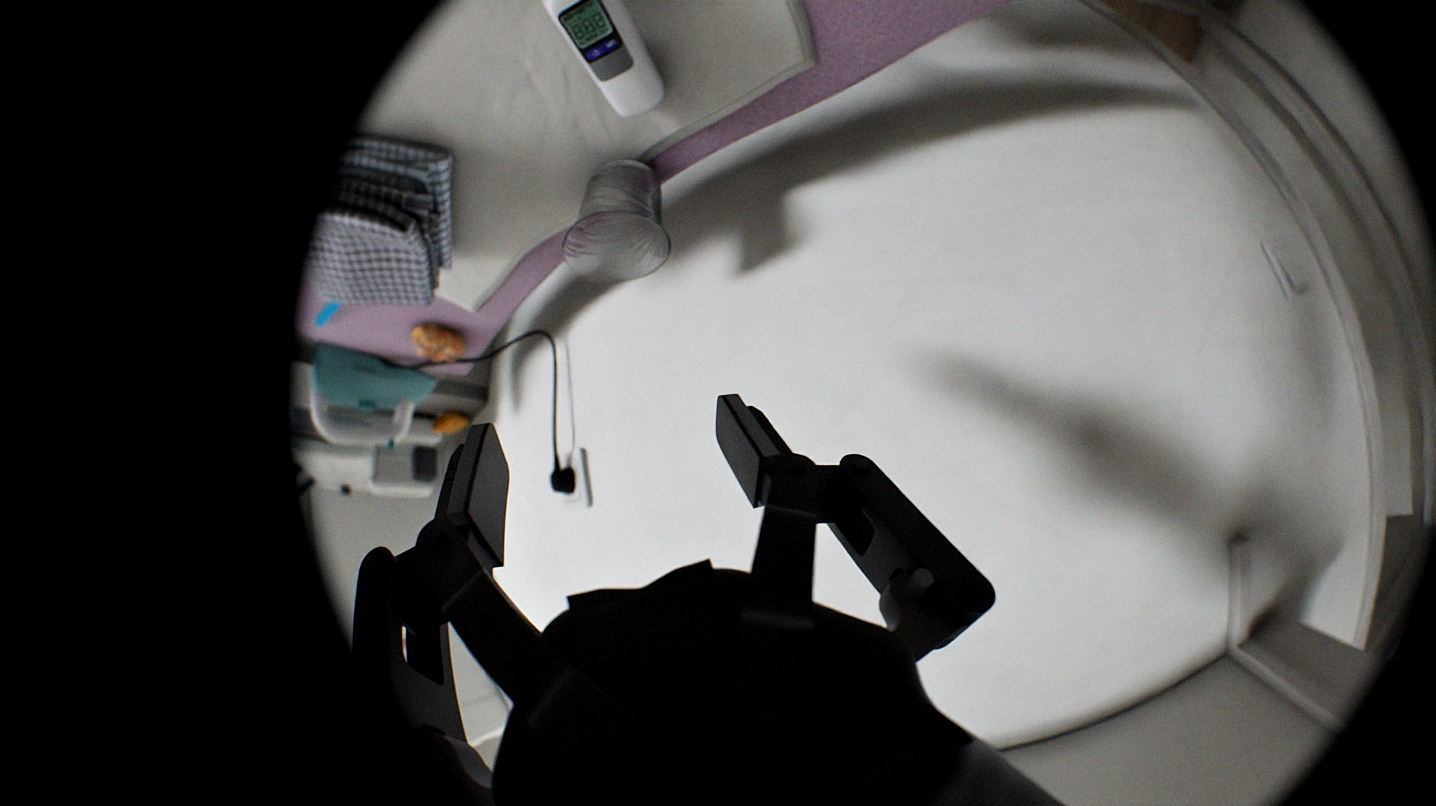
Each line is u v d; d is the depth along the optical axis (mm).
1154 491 222
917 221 302
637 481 322
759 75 169
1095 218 268
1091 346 253
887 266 300
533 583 353
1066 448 246
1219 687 129
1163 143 261
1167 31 479
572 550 335
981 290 280
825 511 95
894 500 89
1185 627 187
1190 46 499
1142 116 271
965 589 68
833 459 282
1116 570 218
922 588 68
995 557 244
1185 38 473
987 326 274
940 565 73
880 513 83
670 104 164
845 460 99
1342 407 156
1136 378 241
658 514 310
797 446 290
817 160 341
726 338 323
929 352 280
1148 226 255
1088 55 302
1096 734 169
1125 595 212
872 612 254
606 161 182
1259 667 105
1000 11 352
